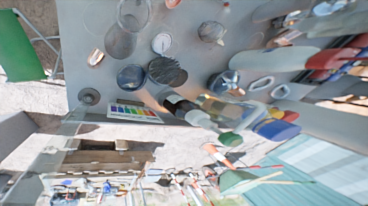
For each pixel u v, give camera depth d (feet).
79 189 3.626
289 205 6.554
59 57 2.112
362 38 0.789
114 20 0.648
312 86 1.109
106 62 0.777
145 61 0.800
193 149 6.206
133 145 5.414
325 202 5.568
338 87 2.710
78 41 0.689
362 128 0.754
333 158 5.343
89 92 0.863
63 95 3.519
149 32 0.700
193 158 6.810
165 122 1.040
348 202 4.796
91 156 4.048
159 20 0.670
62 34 0.660
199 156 6.743
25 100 3.483
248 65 0.743
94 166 3.560
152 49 0.729
